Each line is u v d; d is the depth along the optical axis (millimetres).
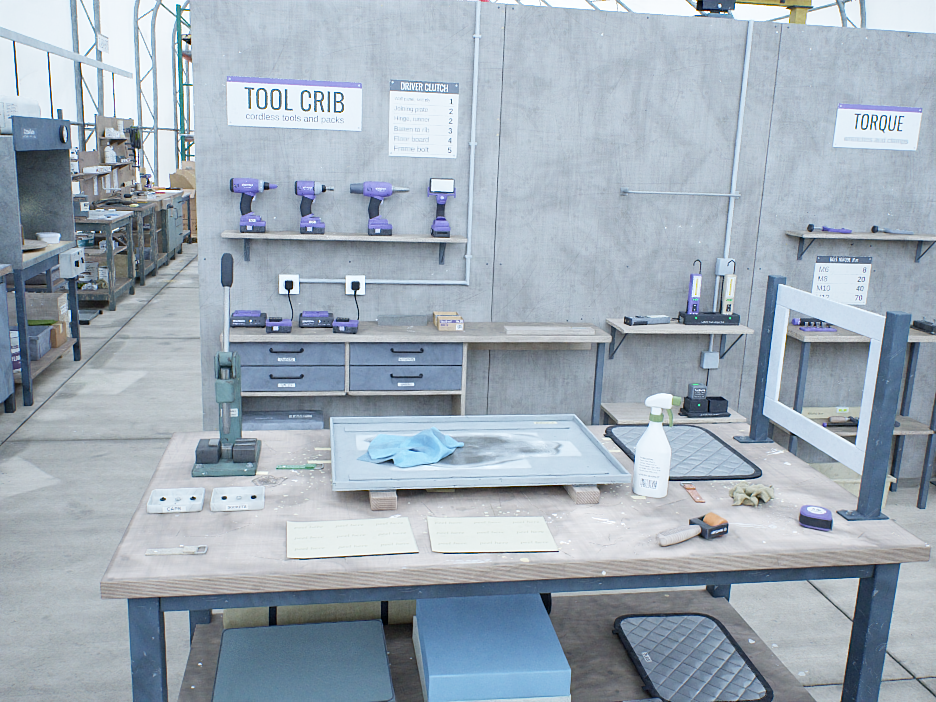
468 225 3920
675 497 2207
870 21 11949
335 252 3870
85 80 11057
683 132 4007
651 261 4125
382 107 3760
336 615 2553
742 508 2155
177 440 2469
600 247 4067
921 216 4304
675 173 4045
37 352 5822
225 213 3754
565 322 4117
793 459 2521
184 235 13110
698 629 2621
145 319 8087
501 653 2241
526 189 3947
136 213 9670
